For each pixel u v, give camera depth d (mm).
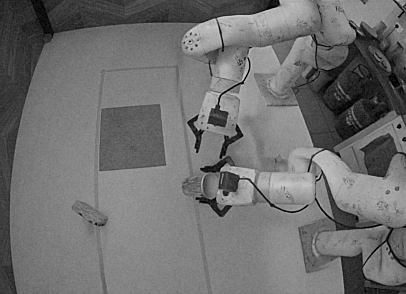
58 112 730
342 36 389
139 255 590
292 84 849
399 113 1090
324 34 425
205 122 520
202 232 653
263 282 609
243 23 405
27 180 605
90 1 800
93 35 922
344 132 1851
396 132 1151
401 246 282
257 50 1056
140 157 716
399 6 1032
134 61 887
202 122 521
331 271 649
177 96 846
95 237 586
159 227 638
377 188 273
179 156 746
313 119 1980
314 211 743
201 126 526
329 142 1903
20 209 559
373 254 401
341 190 342
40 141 671
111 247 584
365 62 1786
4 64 545
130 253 588
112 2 842
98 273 541
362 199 293
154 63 899
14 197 569
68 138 698
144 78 857
